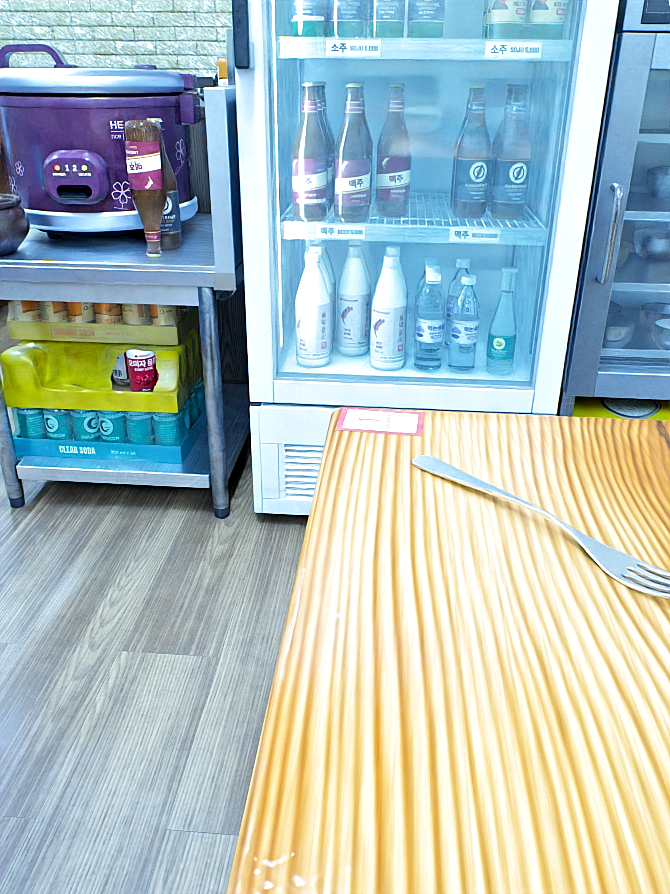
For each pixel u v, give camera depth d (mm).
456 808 265
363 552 405
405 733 295
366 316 1738
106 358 1851
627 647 340
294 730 296
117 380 1863
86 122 1527
